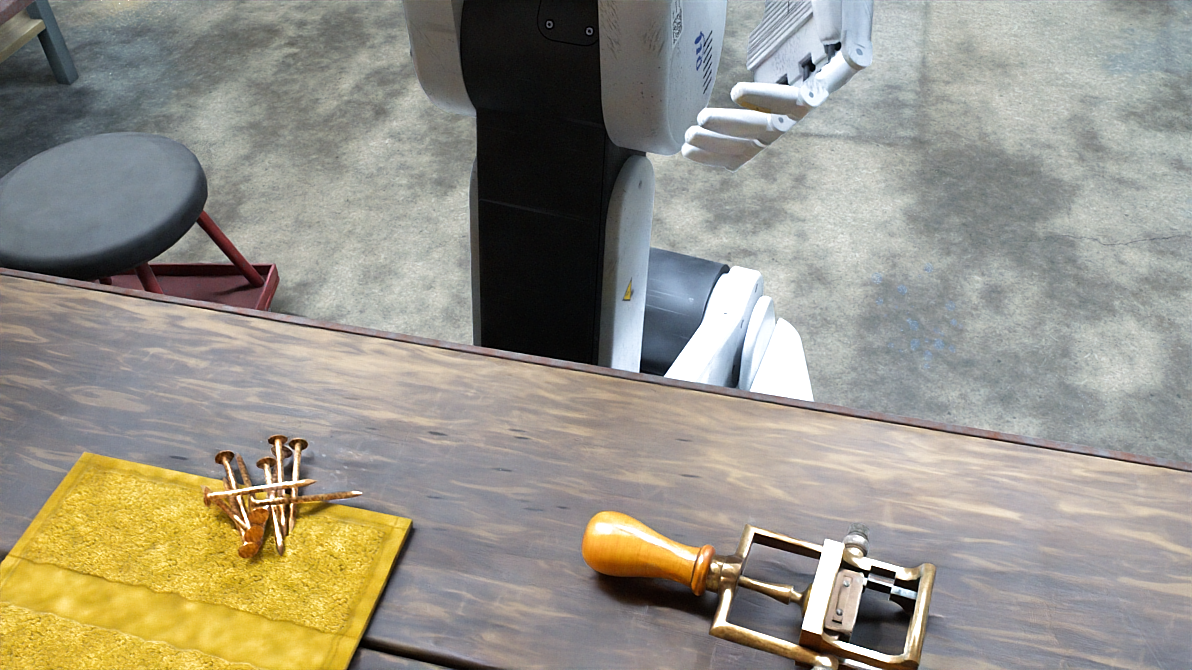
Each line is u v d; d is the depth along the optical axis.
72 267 1.407
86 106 2.483
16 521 0.479
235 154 2.308
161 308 0.584
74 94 2.526
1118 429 1.658
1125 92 2.387
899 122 2.320
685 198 2.137
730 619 0.432
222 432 0.515
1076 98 2.374
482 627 0.433
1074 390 1.722
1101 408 1.691
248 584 0.446
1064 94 2.387
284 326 0.570
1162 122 2.293
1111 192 2.112
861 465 0.488
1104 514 0.463
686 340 1.231
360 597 0.440
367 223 2.110
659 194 2.150
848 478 0.483
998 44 2.562
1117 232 2.018
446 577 0.451
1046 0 2.726
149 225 1.444
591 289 0.816
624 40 0.670
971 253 1.985
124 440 0.513
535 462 0.496
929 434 0.501
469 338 1.857
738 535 0.462
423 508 0.478
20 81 2.584
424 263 2.012
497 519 0.472
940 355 1.790
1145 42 2.554
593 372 0.541
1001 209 2.081
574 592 0.444
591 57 0.695
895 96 2.399
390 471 0.494
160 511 0.475
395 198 2.169
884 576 0.422
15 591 0.446
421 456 0.501
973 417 1.686
